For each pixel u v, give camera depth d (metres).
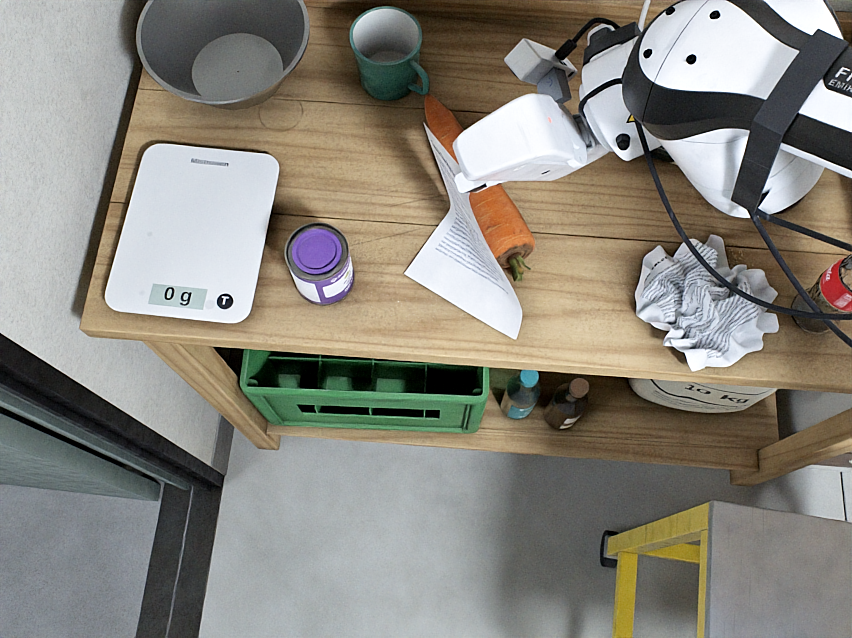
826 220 0.924
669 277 0.877
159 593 1.566
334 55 0.997
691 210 0.927
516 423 1.535
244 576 1.582
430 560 1.597
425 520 1.624
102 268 0.892
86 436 1.145
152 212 0.898
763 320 0.860
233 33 0.998
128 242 0.884
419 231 0.913
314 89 0.979
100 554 1.594
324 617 1.557
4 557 1.589
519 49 0.654
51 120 0.847
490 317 0.874
